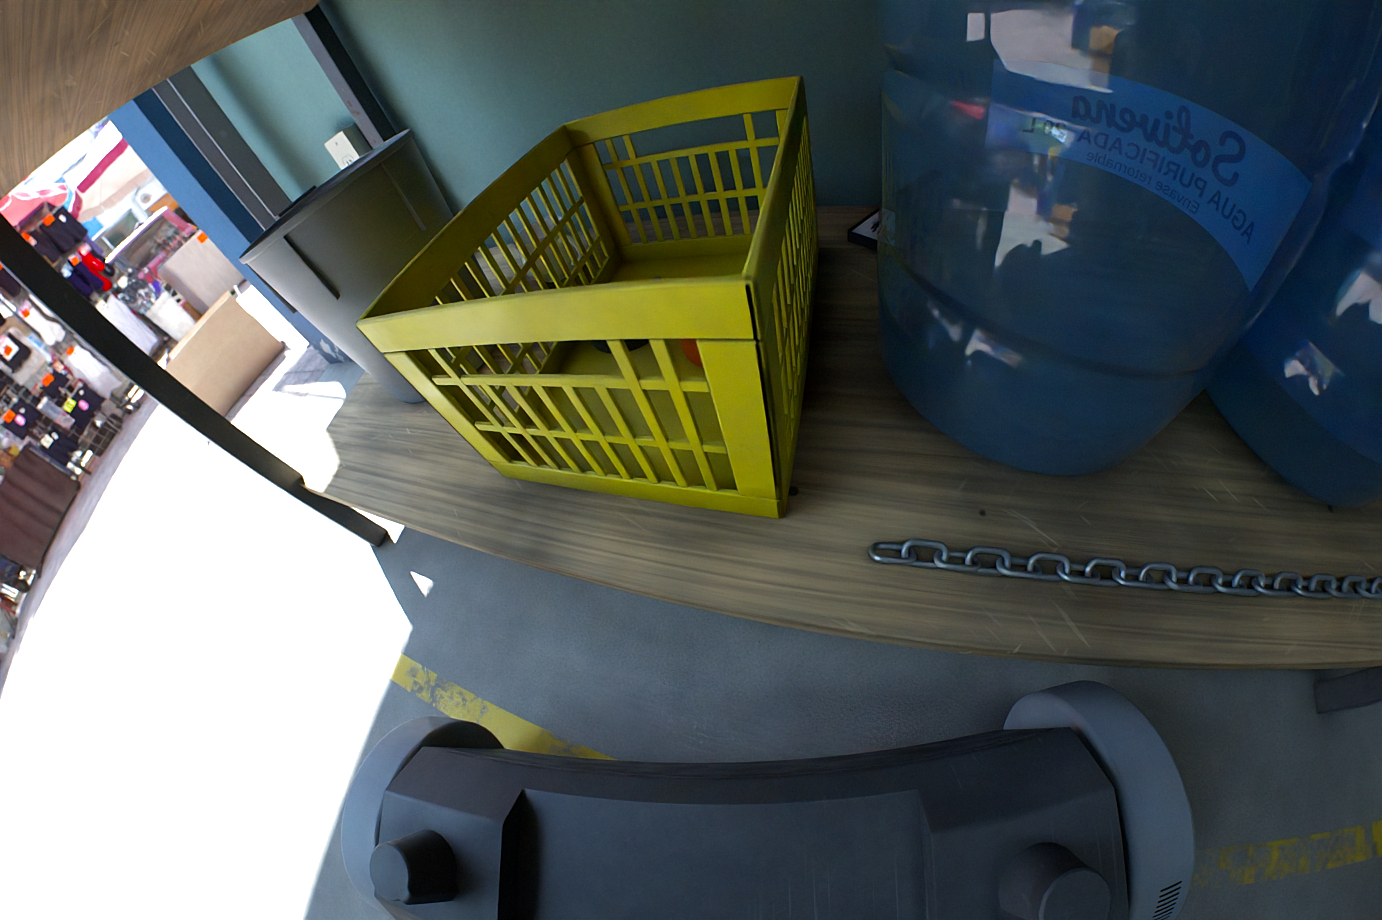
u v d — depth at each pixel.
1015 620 0.216
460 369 0.508
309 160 0.663
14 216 1.609
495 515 0.385
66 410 2.111
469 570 0.585
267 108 0.558
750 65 0.410
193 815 0.440
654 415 0.243
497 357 0.528
